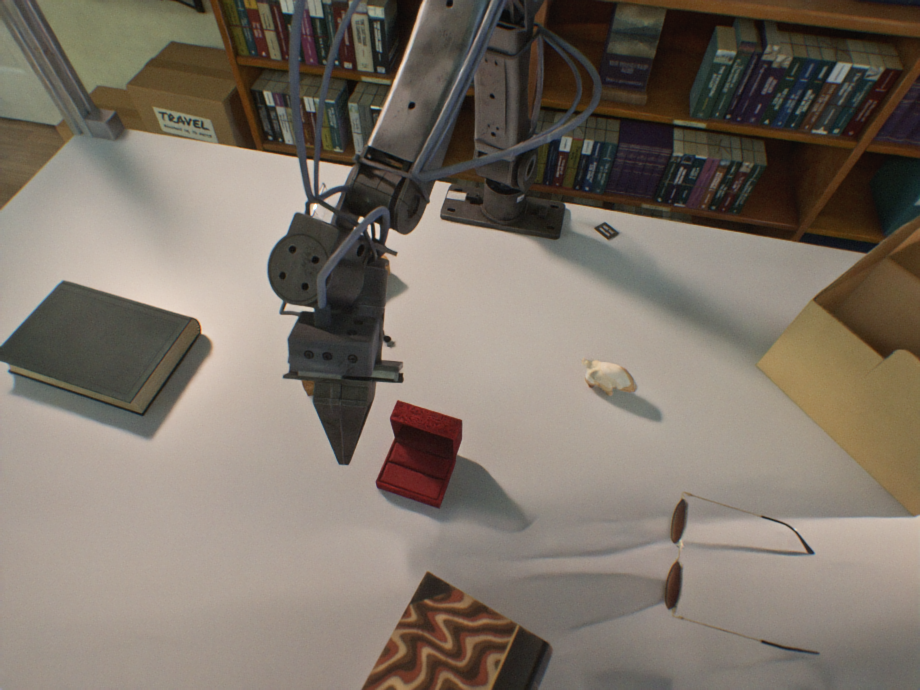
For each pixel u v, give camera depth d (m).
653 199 1.716
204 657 0.554
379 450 0.677
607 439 0.689
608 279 0.830
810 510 0.644
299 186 0.931
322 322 0.455
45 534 0.617
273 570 0.600
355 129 1.737
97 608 0.577
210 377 0.729
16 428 0.686
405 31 1.686
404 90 0.510
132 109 2.051
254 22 1.518
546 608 0.583
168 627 0.569
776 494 0.654
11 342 0.711
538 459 0.673
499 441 0.685
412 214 0.544
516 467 0.667
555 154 1.645
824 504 0.648
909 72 1.267
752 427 0.701
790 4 1.217
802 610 0.586
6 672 0.545
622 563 0.609
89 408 0.702
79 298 0.751
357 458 0.671
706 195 1.652
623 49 1.456
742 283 0.829
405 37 1.668
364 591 0.590
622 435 0.692
